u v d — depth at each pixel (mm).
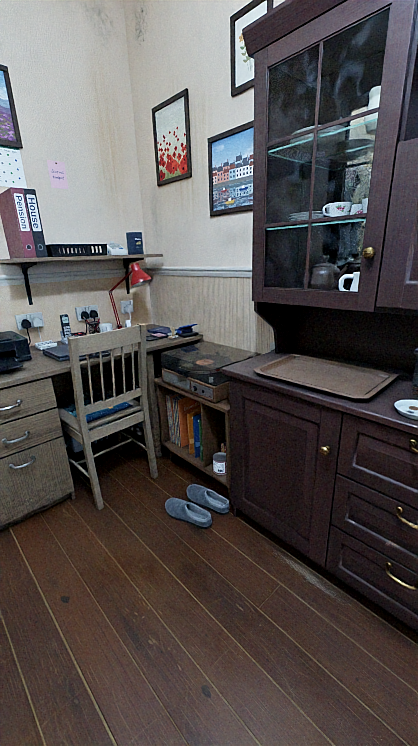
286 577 1351
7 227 1771
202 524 1591
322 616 1205
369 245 1010
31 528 1650
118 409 1846
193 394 1726
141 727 937
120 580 1367
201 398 1674
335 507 1179
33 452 1611
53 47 1801
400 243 949
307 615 1208
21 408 1528
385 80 880
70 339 1423
